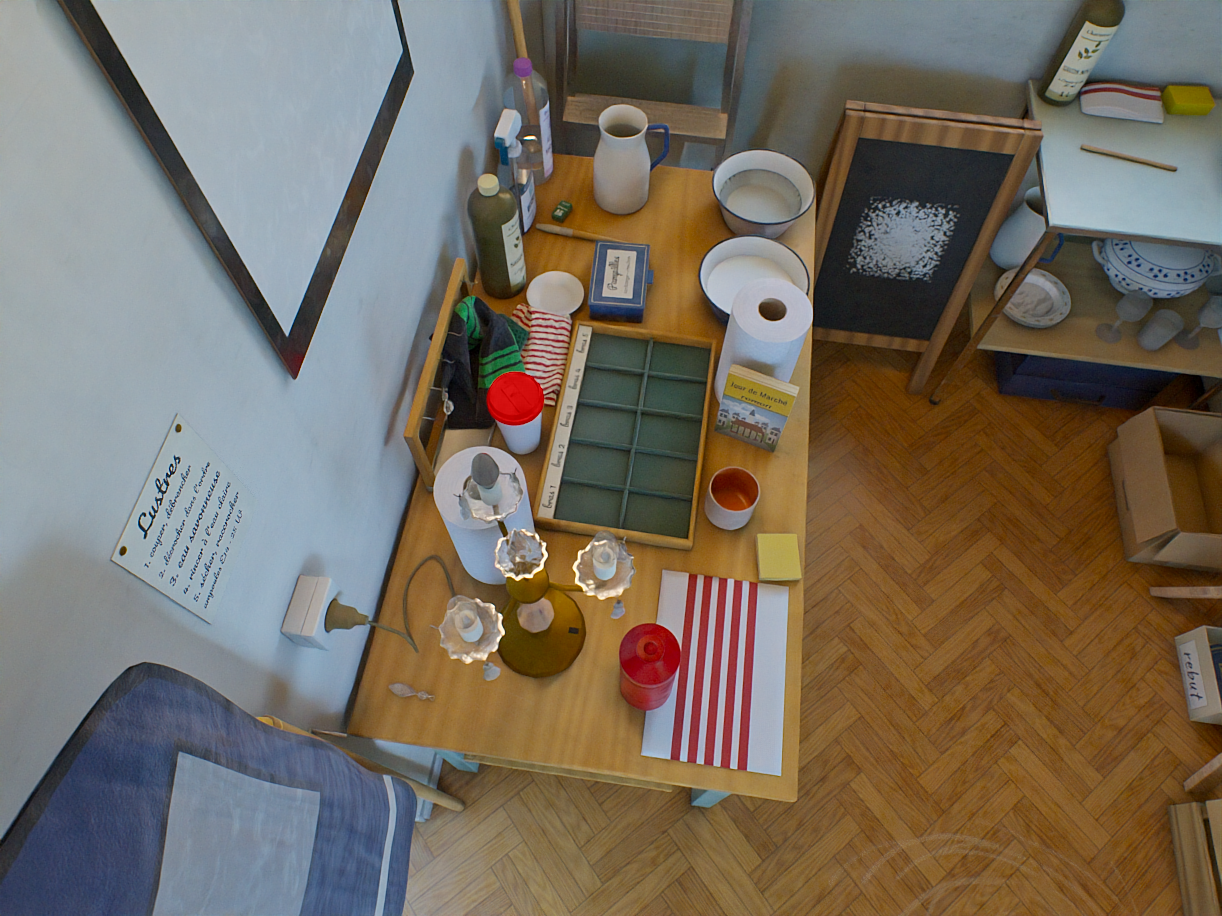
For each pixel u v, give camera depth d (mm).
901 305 2112
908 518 2159
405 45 1057
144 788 502
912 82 1941
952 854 1784
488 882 1742
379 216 1069
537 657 1200
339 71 877
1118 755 1888
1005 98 1945
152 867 500
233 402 766
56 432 546
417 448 1214
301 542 959
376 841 994
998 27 1795
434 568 1287
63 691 586
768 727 1181
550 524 1300
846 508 2170
